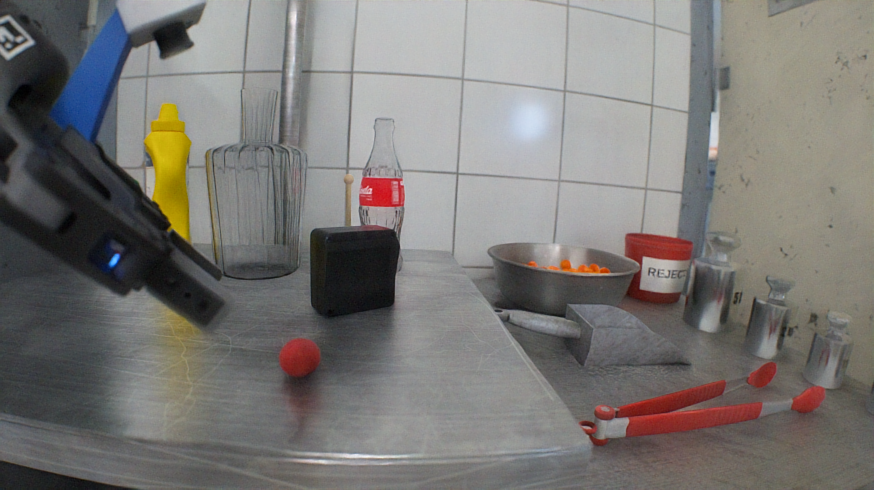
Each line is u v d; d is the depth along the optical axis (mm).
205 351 254
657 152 820
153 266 147
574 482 188
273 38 692
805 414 325
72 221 113
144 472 161
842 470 238
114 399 183
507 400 224
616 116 795
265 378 229
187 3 146
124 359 226
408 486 177
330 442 178
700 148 826
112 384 196
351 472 172
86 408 170
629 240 724
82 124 139
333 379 236
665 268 678
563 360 463
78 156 135
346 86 727
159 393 197
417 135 760
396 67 730
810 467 249
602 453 294
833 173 528
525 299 592
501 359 277
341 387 228
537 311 606
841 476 231
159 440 160
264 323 312
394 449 177
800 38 563
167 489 164
